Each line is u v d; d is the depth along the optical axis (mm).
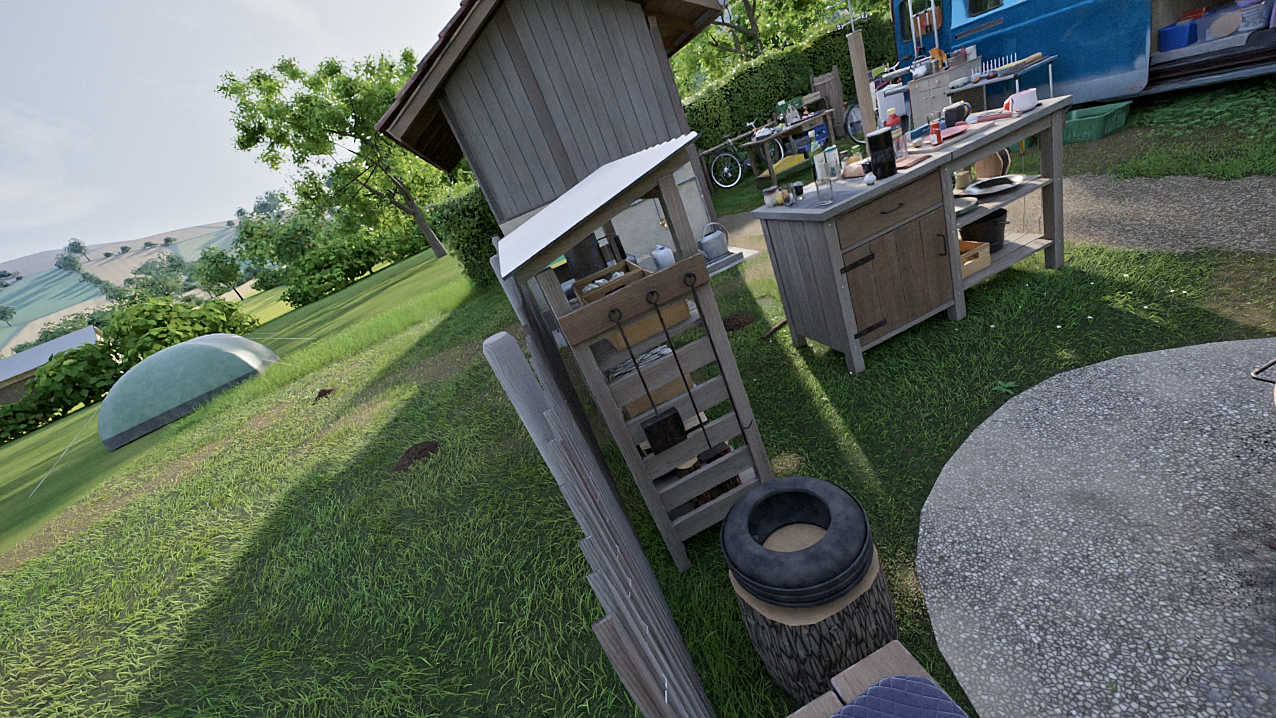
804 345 2881
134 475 6801
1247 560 1155
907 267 2310
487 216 9221
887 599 1133
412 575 2327
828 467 1938
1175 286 2108
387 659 1924
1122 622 1141
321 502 3527
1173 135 3432
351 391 6315
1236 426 1453
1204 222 2446
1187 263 2189
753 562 1095
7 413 26915
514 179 4617
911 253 2291
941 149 2246
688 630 1545
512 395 1164
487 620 1892
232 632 2454
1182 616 1109
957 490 1620
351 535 2876
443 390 4824
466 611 1962
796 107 9423
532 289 4979
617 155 4807
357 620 2190
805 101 9432
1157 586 1177
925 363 2268
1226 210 2467
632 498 2230
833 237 2146
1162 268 2239
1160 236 2485
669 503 1654
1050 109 2220
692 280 1391
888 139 2096
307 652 2141
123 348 30627
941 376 2167
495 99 4370
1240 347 1697
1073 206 3149
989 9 4756
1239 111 3495
